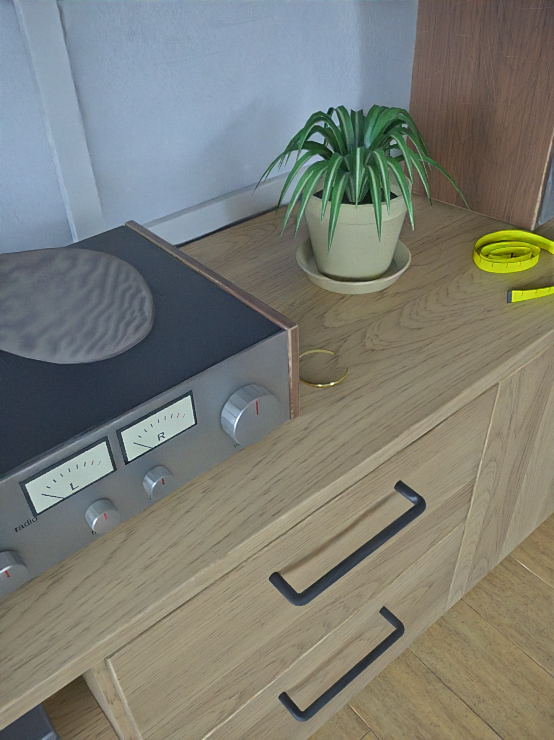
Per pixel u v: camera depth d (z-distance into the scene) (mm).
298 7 860
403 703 1011
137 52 750
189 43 786
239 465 579
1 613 473
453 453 703
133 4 720
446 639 1090
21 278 488
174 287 596
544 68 777
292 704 704
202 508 543
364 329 733
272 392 565
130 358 515
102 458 466
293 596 549
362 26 945
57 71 687
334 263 780
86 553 511
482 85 841
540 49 770
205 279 605
